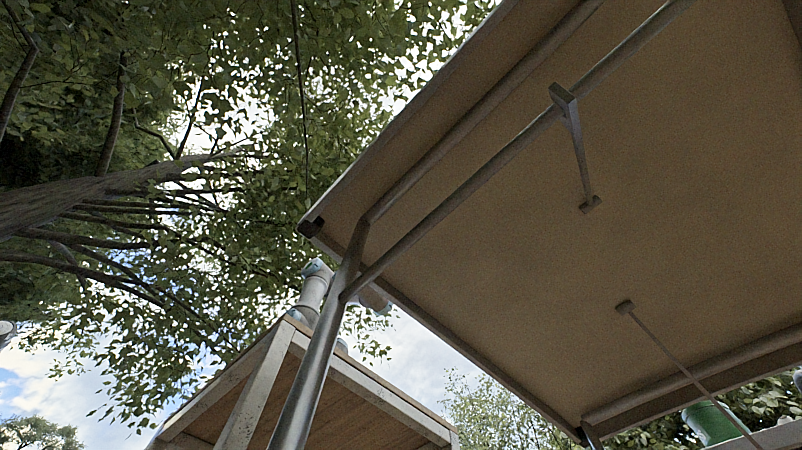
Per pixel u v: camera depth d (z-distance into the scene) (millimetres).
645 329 536
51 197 4492
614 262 518
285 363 581
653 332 589
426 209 475
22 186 7023
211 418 656
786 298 549
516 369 640
